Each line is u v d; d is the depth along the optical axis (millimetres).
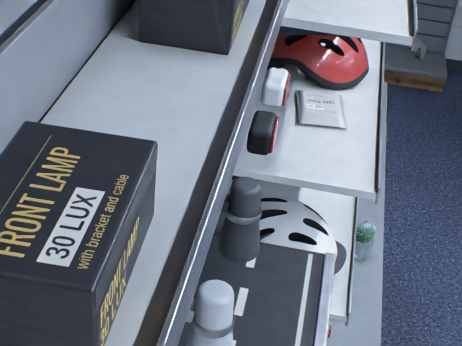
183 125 549
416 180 4124
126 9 715
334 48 1734
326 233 1657
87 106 559
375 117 1659
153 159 427
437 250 3646
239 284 1277
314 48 1713
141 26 646
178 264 427
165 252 434
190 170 503
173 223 456
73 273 338
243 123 558
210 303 642
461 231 3786
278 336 1188
